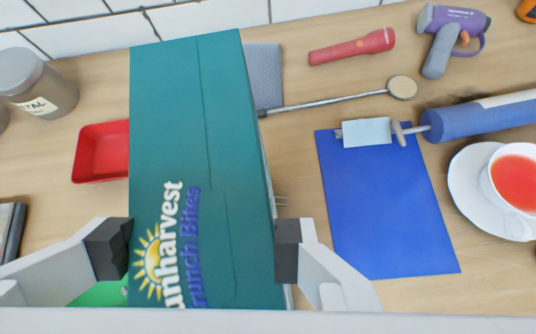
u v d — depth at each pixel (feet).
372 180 1.324
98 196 1.392
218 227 0.308
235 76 0.378
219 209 0.315
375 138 1.385
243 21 1.777
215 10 1.667
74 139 1.533
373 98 1.513
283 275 0.282
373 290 0.202
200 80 0.376
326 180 1.339
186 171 0.332
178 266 0.296
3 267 0.233
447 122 1.231
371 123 1.380
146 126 0.358
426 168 1.340
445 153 1.364
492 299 1.114
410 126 1.422
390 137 1.383
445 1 1.757
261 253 0.299
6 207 1.303
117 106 1.603
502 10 1.696
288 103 1.535
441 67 1.448
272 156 1.416
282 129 1.474
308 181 1.353
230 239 0.305
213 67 0.384
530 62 1.538
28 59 1.375
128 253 0.307
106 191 1.400
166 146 0.345
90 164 1.432
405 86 1.508
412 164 1.343
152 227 0.313
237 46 0.395
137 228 0.315
